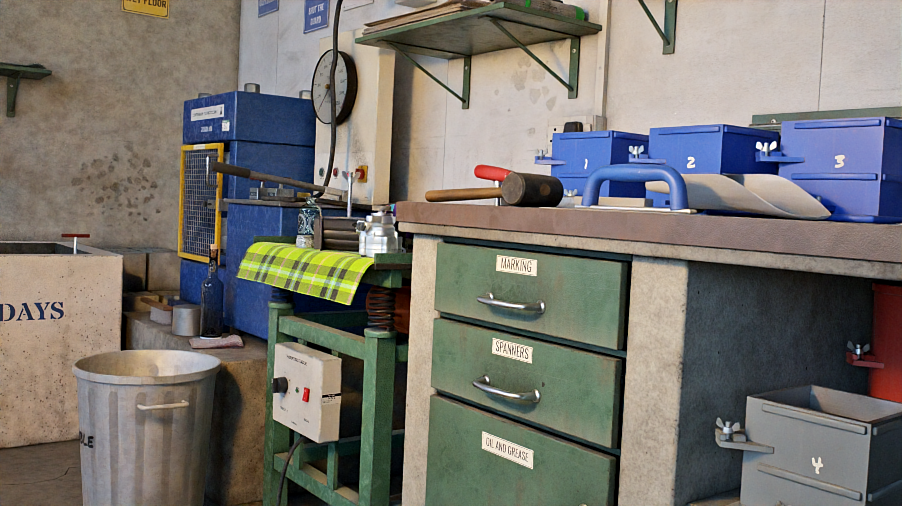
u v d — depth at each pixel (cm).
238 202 254.8
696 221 109.0
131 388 192.0
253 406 228.4
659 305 118.0
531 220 134.1
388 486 180.9
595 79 207.1
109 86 348.7
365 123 255.4
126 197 355.9
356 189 259.2
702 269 116.5
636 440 121.1
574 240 127.2
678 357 115.4
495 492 143.5
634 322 121.6
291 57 339.7
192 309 260.4
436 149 259.8
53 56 334.9
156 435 195.0
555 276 132.4
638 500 120.7
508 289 141.3
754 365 125.8
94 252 292.6
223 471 224.8
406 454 167.9
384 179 253.8
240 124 269.1
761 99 170.6
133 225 358.5
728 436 114.0
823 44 160.0
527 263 137.5
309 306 241.2
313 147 286.1
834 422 103.9
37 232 335.7
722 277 119.4
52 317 272.0
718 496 120.7
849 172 129.7
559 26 200.9
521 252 138.9
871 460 101.5
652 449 118.8
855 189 129.0
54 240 339.8
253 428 228.8
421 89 266.5
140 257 327.8
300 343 205.0
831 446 104.7
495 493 143.5
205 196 306.9
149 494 196.0
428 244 162.5
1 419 264.8
